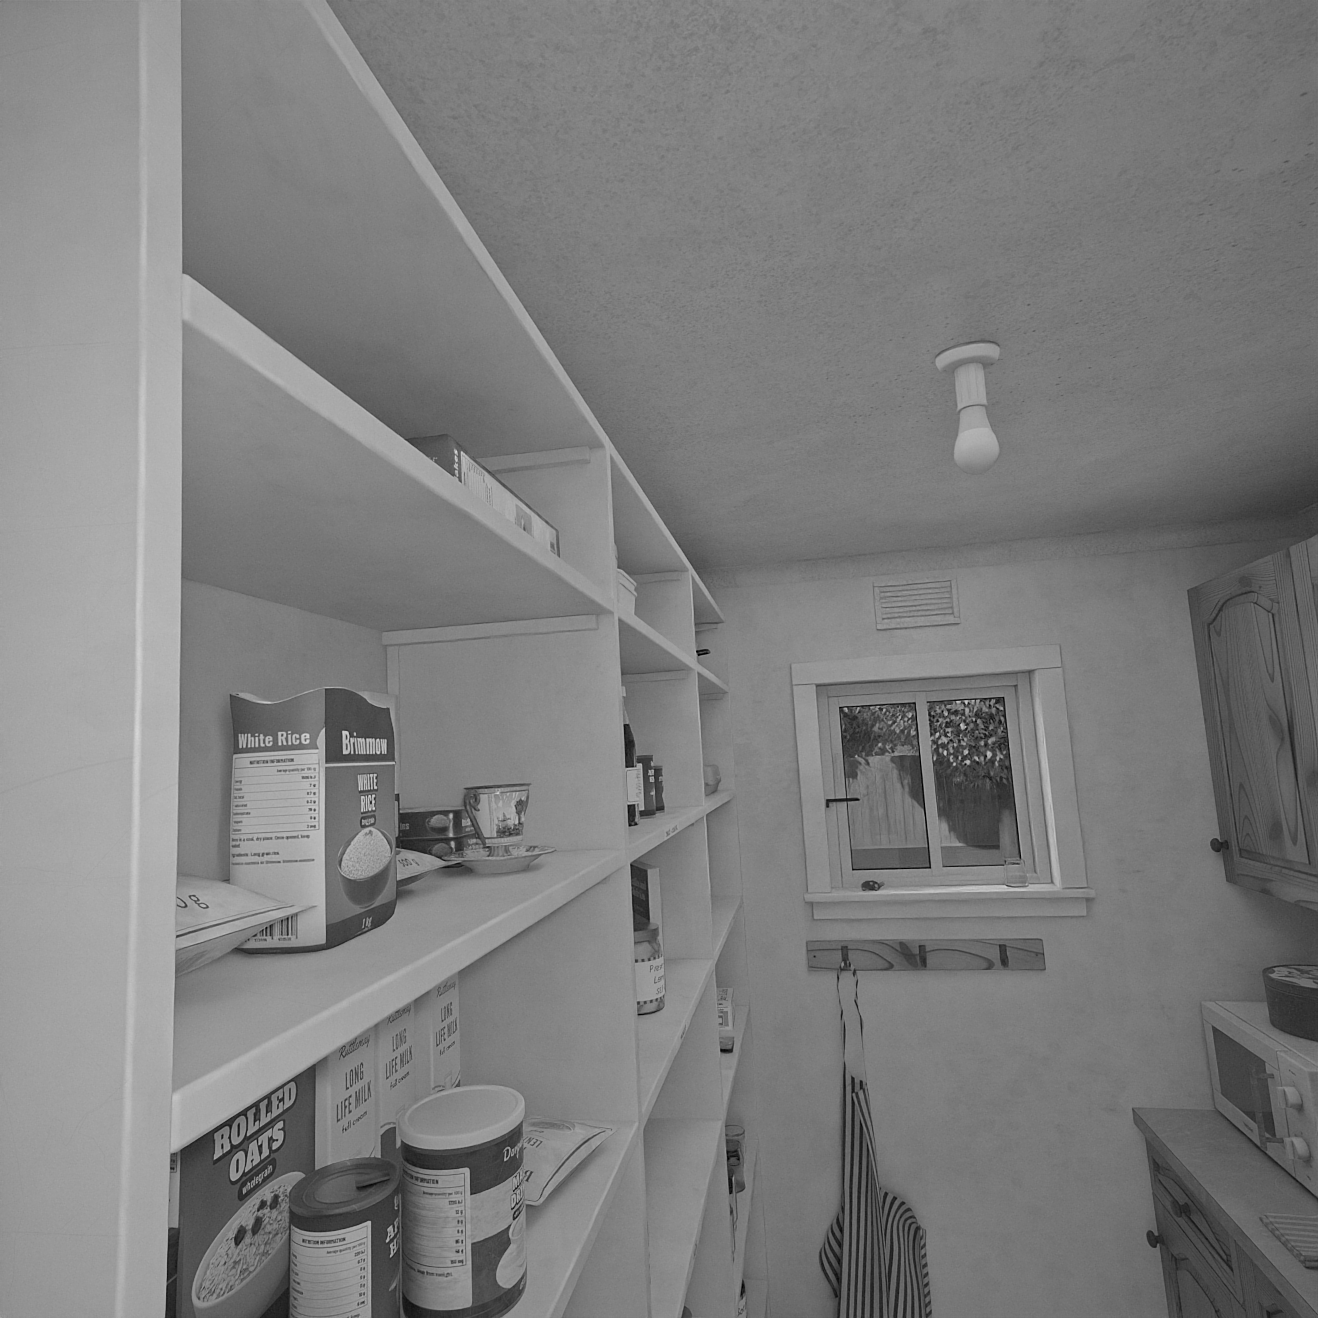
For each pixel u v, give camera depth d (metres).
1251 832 2.039
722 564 2.426
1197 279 1.035
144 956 0.279
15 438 0.304
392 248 0.623
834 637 2.434
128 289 0.302
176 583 0.305
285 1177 0.642
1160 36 0.674
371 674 1.024
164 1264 0.280
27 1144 0.274
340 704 0.533
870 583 2.432
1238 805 2.090
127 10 0.314
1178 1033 2.173
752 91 0.701
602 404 1.291
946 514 2.026
